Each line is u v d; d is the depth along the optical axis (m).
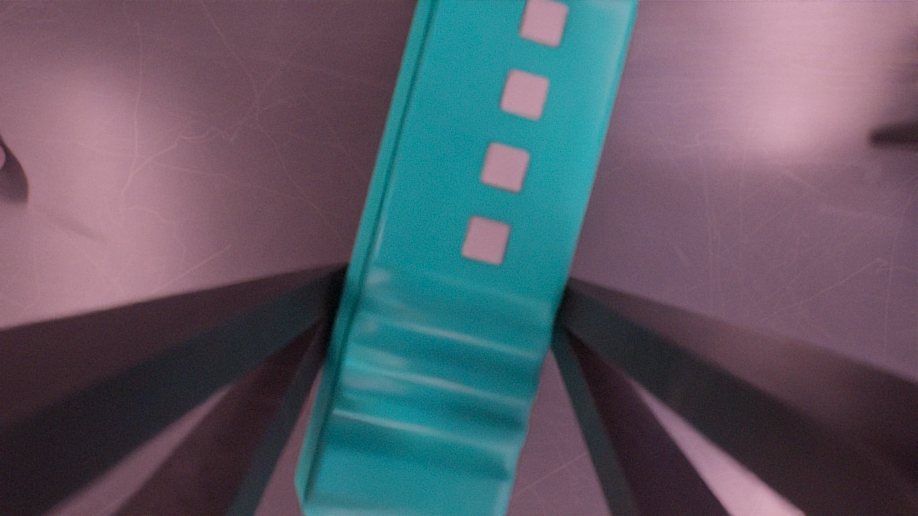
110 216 0.143
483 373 0.078
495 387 0.078
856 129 0.154
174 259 0.144
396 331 0.077
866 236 0.155
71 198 0.142
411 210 0.076
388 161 0.078
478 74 0.076
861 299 0.155
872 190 0.155
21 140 0.141
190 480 0.056
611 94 0.079
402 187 0.076
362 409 0.076
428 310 0.077
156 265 0.144
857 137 0.154
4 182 0.141
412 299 0.077
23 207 0.141
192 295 0.057
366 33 0.145
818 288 0.154
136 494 0.055
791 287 0.154
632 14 0.079
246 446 0.061
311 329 0.080
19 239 0.141
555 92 0.077
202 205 0.144
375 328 0.077
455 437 0.078
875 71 0.154
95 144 0.142
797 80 0.153
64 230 0.142
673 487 0.061
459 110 0.076
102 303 0.143
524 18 0.076
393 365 0.076
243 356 0.054
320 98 0.145
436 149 0.076
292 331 0.068
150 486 0.055
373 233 0.079
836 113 0.154
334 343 0.080
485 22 0.076
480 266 0.077
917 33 0.154
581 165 0.078
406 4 0.146
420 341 0.078
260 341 0.058
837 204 0.154
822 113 0.153
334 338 0.081
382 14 0.145
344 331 0.079
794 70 0.153
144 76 0.142
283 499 0.147
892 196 0.155
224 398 0.067
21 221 0.141
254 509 0.061
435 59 0.075
